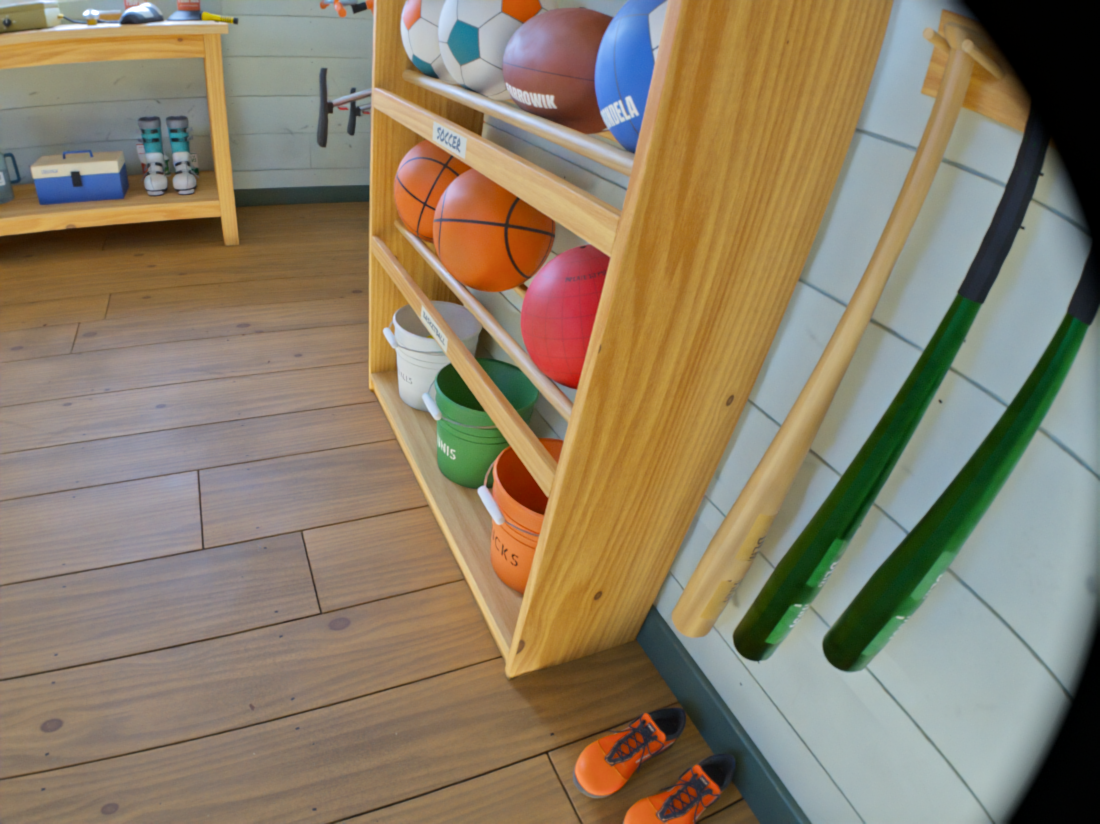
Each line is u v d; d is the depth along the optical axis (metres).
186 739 0.925
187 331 1.991
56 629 1.056
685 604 0.850
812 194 0.620
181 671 1.020
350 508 1.377
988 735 0.540
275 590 1.177
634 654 1.120
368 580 1.215
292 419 1.636
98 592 1.132
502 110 0.894
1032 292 0.465
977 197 0.497
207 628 1.094
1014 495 0.508
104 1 2.363
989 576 0.539
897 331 0.605
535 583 0.893
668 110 0.505
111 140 2.727
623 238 0.580
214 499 1.366
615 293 0.610
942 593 0.591
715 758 0.904
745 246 0.632
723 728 0.937
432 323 1.152
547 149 1.208
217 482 1.412
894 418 0.544
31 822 0.787
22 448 1.450
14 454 1.430
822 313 0.692
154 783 0.862
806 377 0.729
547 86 0.766
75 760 0.872
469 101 0.993
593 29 0.714
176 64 2.627
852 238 0.637
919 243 0.564
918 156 0.482
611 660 1.106
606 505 0.833
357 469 1.489
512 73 0.824
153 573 1.183
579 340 0.794
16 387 1.661
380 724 0.976
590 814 0.880
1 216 2.263
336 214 3.114
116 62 2.530
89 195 2.432
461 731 0.977
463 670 1.069
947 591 0.585
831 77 0.536
